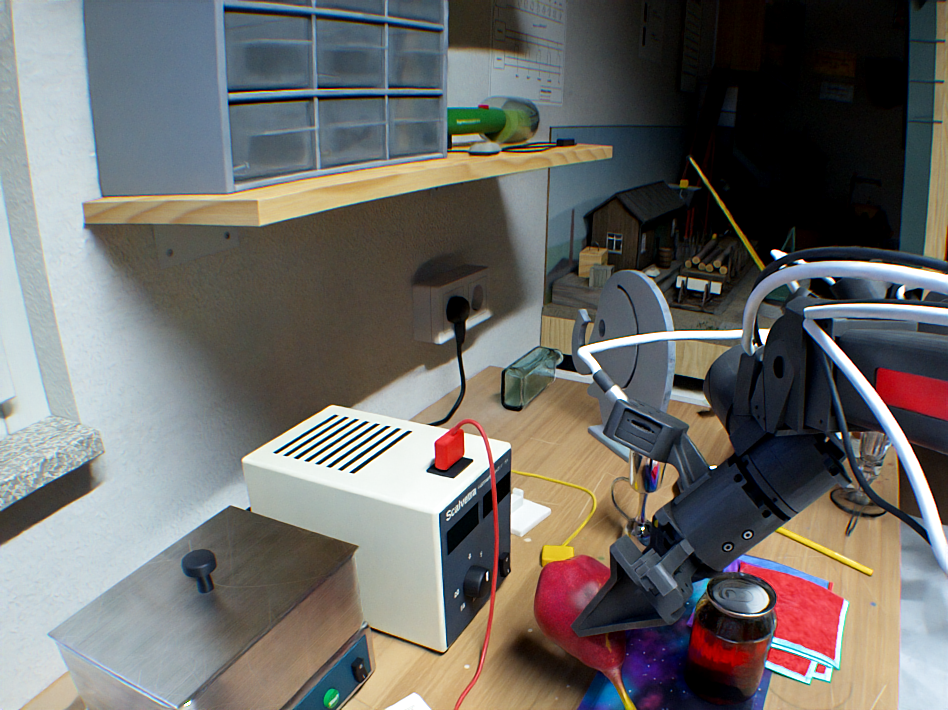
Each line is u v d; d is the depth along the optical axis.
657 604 0.431
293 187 0.468
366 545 0.585
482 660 0.605
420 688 0.584
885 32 3.126
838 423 0.369
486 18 0.934
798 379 0.377
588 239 1.529
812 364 0.374
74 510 0.549
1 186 0.446
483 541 0.631
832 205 2.654
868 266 0.241
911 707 0.639
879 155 3.451
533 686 0.593
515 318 1.297
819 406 0.372
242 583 0.482
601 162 1.488
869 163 3.493
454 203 1.004
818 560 0.766
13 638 0.509
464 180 0.638
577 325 1.011
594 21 1.276
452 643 0.634
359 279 0.850
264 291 0.705
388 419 0.675
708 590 0.546
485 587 0.616
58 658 0.557
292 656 0.476
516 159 0.721
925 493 0.280
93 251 0.504
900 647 0.714
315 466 0.591
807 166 3.275
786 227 2.542
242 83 0.460
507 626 0.657
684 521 0.464
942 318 0.246
